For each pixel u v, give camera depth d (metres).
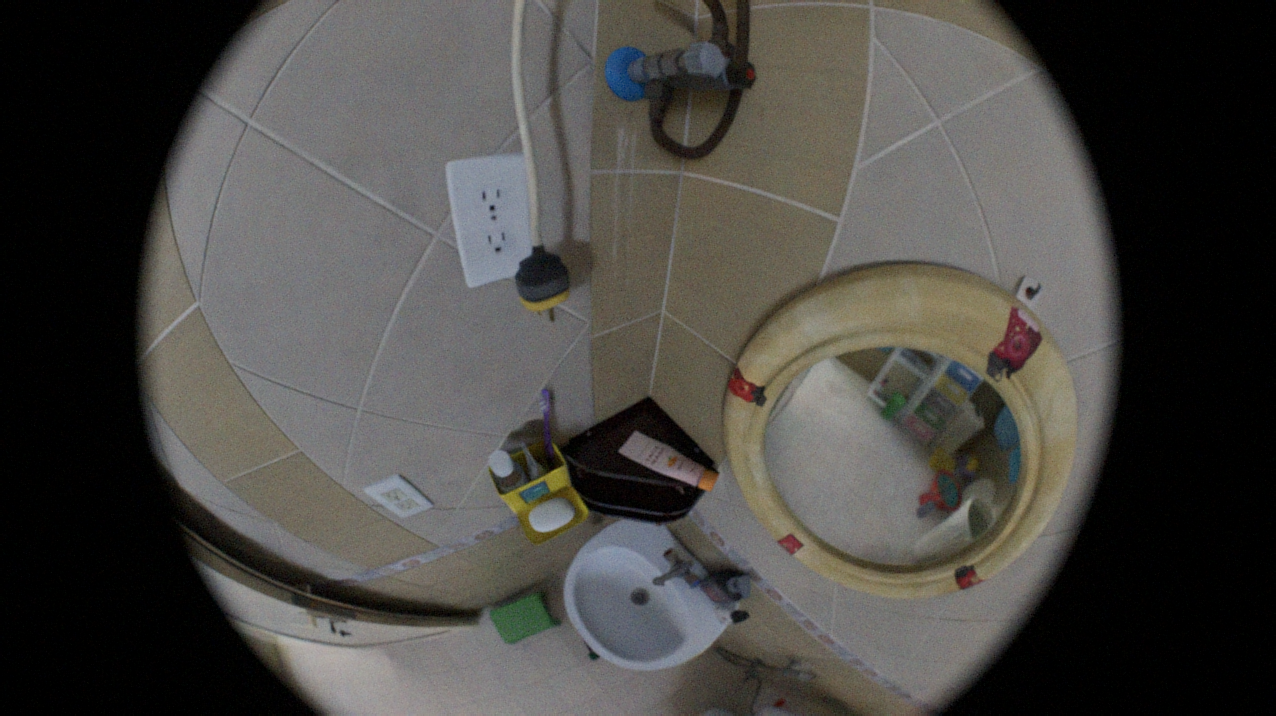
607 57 0.184
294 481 0.159
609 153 0.248
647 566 0.650
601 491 0.572
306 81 0.053
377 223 0.155
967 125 0.064
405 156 0.144
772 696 0.471
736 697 0.515
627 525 0.731
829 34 0.110
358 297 0.169
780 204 0.231
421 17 0.082
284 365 0.132
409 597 0.448
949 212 0.107
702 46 0.131
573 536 0.829
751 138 0.224
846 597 0.239
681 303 0.397
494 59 0.138
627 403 0.524
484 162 0.182
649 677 0.664
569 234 0.274
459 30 0.107
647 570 0.662
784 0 0.115
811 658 0.306
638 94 0.215
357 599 0.306
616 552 0.681
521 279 0.207
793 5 0.113
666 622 0.553
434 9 0.083
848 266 0.196
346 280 0.156
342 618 0.187
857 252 0.185
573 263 0.296
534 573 0.886
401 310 0.202
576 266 0.300
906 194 0.132
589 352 0.385
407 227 0.174
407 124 0.131
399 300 0.199
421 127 0.139
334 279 0.148
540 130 0.198
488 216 0.208
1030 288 0.056
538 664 0.676
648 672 0.688
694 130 0.272
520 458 0.393
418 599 0.483
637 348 0.449
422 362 0.239
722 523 0.483
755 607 0.466
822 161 0.180
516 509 0.370
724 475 0.437
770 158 0.219
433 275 0.209
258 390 0.111
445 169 0.170
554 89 0.181
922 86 0.078
